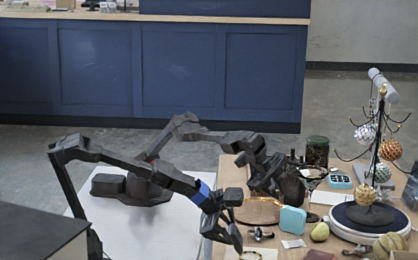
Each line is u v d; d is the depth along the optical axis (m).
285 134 5.168
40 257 0.588
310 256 1.864
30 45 5.060
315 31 7.059
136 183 2.298
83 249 0.651
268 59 4.996
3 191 4.077
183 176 1.673
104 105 5.181
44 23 4.986
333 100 6.088
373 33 7.033
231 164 2.534
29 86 5.170
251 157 1.871
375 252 1.829
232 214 1.776
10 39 5.053
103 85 5.135
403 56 7.097
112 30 4.987
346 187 2.328
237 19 4.867
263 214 2.123
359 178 2.374
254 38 4.949
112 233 2.093
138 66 5.057
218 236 1.737
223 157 2.603
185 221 2.179
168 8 4.897
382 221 1.986
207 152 4.769
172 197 2.355
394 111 5.791
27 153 4.695
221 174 2.439
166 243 2.037
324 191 2.290
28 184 4.183
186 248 2.009
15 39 5.051
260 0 4.842
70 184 1.640
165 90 5.121
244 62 5.014
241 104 5.125
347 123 5.453
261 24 4.900
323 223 1.964
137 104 5.159
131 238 2.063
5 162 4.527
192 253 1.981
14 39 5.052
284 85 5.056
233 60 5.013
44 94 5.186
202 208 1.712
